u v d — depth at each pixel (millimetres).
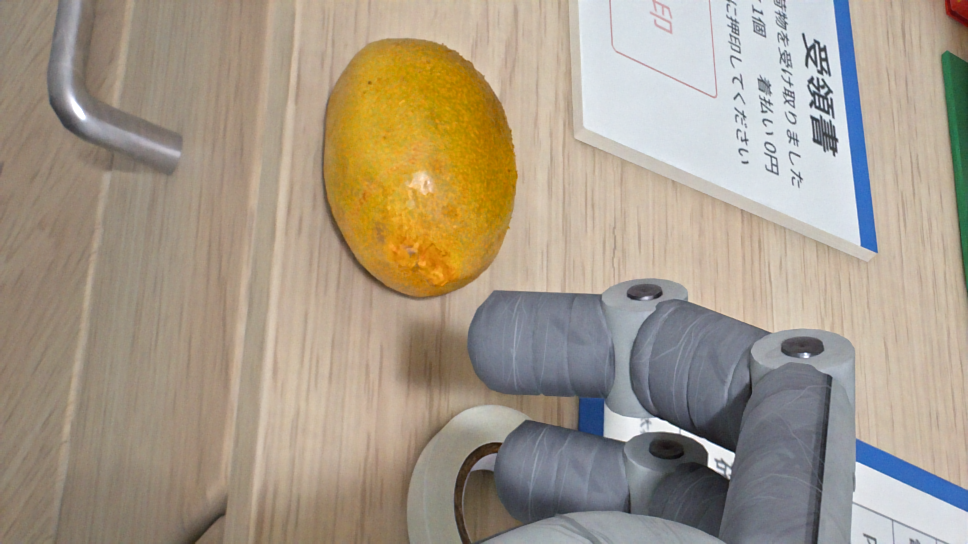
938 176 608
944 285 587
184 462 424
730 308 509
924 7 642
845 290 549
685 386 259
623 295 274
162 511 428
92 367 510
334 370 408
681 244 505
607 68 502
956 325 583
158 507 431
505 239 459
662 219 503
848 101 577
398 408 416
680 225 508
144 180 515
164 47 534
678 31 530
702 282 505
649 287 276
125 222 521
